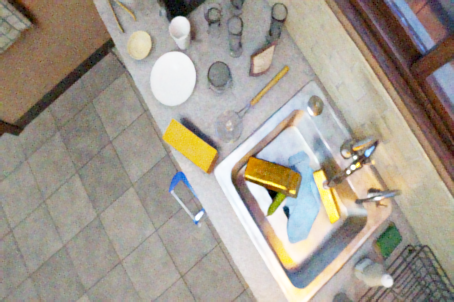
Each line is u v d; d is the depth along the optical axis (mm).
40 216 1956
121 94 2119
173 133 1061
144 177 2012
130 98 2113
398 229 1078
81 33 1832
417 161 861
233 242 1089
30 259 1901
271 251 1082
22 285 1869
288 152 1321
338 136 1159
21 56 1611
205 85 1199
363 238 1086
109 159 2033
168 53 1204
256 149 1233
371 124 1006
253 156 1312
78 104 2105
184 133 1060
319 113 1170
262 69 1145
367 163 1018
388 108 873
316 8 954
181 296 1870
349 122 1149
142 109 2099
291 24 1173
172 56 1205
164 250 1924
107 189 1995
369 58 856
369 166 1138
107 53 2166
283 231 1259
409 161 903
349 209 1247
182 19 1144
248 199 1284
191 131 1165
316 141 1224
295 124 1318
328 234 1255
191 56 1221
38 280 1876
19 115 1942
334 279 1062
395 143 926
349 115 1121
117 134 2065
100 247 1922
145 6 1265
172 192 1974
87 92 2124
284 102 1186
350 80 992
